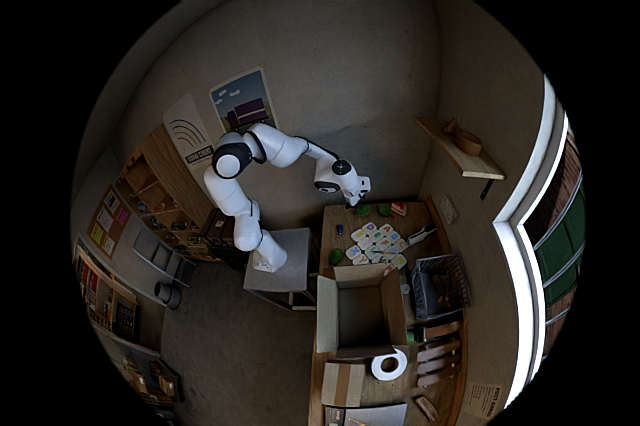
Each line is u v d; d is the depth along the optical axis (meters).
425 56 0.440
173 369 0.812
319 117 0.810
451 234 0.729
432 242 0.844
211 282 1.806
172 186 0.904
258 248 0.714
